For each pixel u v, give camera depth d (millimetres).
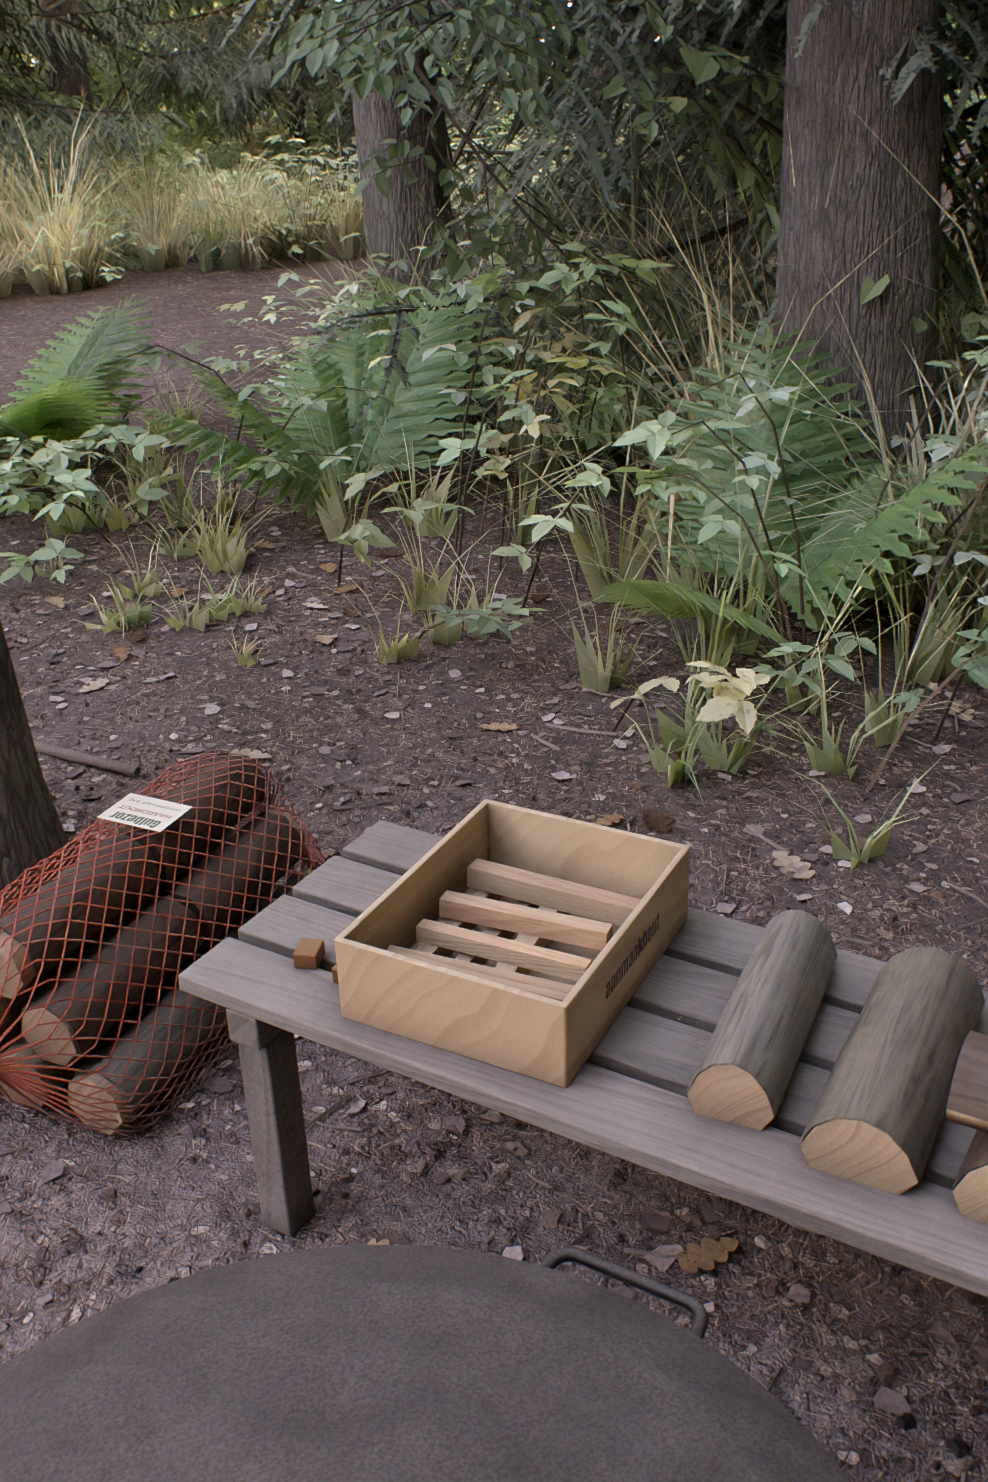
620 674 2798
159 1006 1763
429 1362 865
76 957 1797
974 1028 1295
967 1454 1287
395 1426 814
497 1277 951
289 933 1502
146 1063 1670
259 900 2064
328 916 1529
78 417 4065
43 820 2100
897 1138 1125
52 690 2869
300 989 1413
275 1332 896
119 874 1733
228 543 3474
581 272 3269
